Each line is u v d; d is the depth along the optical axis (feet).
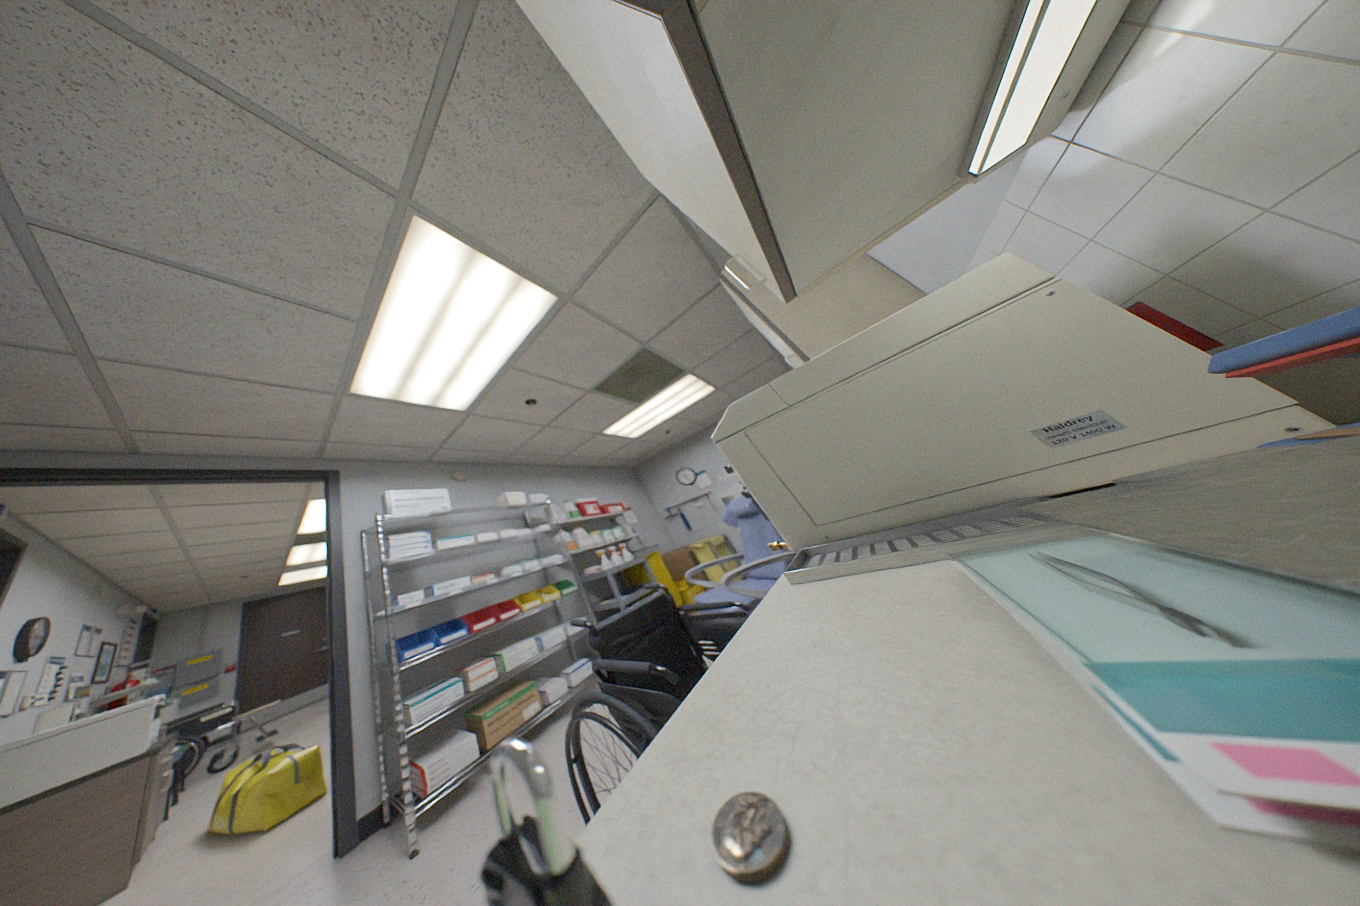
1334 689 0.256
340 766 4.259
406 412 5.825
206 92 2.041
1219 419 0.954
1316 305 0.922
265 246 2.884
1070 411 1.132
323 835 4.439
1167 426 1.009
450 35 2.126
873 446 1.494
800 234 1.257
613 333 5.498
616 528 10.406
